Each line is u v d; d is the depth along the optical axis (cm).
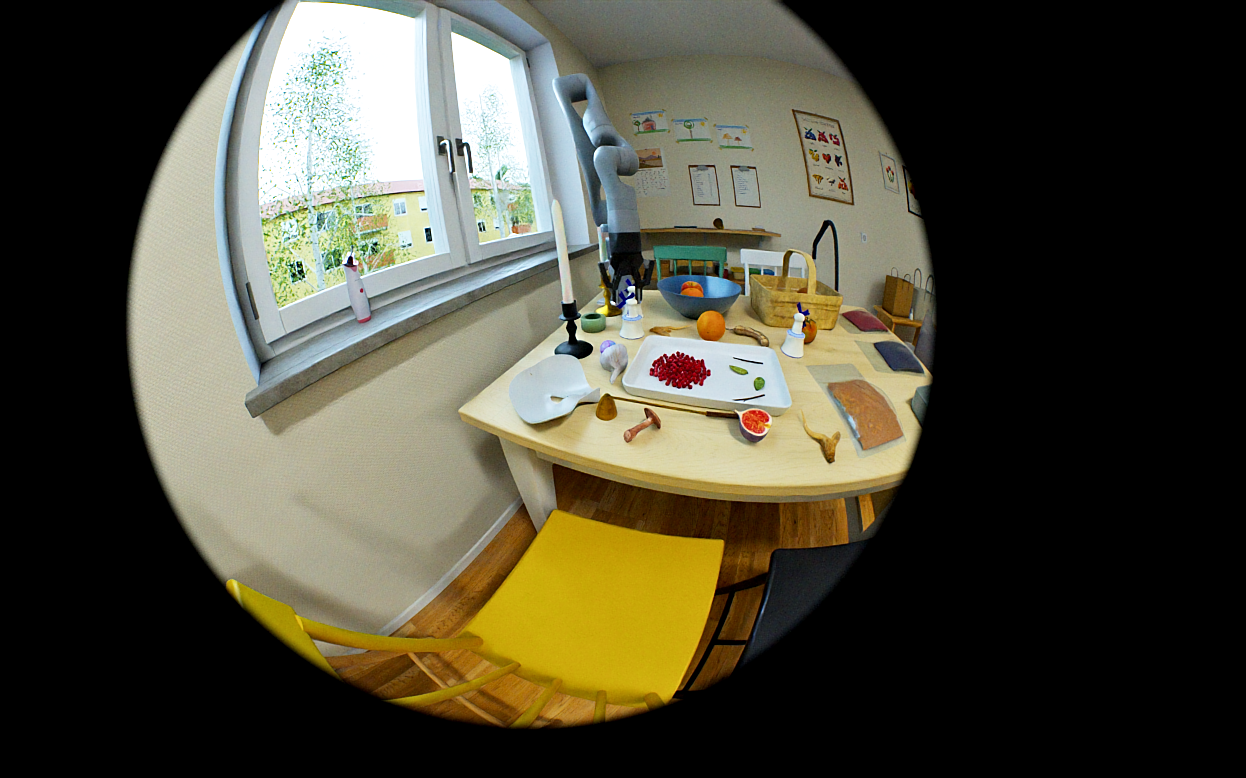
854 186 61.9
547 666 13.6
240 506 15.3
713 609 28.1
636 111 154.4
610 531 40.2
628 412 36.8
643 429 32.7
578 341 58.9
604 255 72.1
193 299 13.8
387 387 47.9
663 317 68.1
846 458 11.5
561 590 29.3
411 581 45.2
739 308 63.7
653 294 88.8
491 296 73.5
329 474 34.5
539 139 114.3
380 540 41.0
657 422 30.7
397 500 47.4
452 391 63.3
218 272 17.8
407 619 37.6
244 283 30.6
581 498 90.8
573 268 116.4
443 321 60.1
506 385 49.9
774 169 111.2
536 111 110.0
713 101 115.1
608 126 47.3
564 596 27.9
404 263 67.7
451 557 60.0
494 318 75.2
